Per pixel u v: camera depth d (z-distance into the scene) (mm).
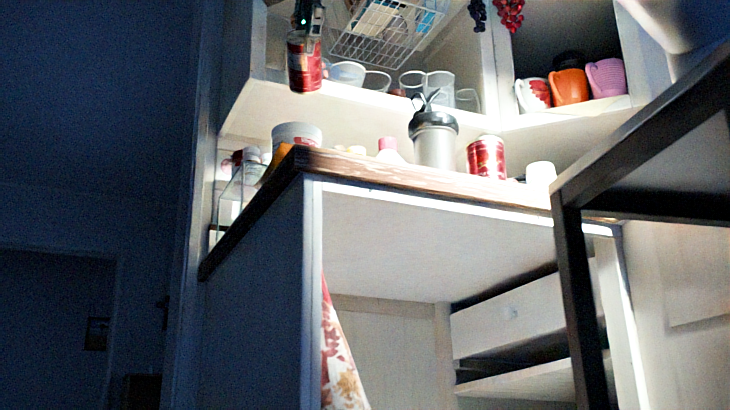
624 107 1696
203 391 1510
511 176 2096
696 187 883
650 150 725
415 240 1391
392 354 1787
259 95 1640
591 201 883
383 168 1125
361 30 1910
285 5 1970
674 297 1185
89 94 3884
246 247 1346
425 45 2157
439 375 1804
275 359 1080
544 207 1239
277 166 1145
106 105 3993
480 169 1293
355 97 1637
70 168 4763
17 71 3663
